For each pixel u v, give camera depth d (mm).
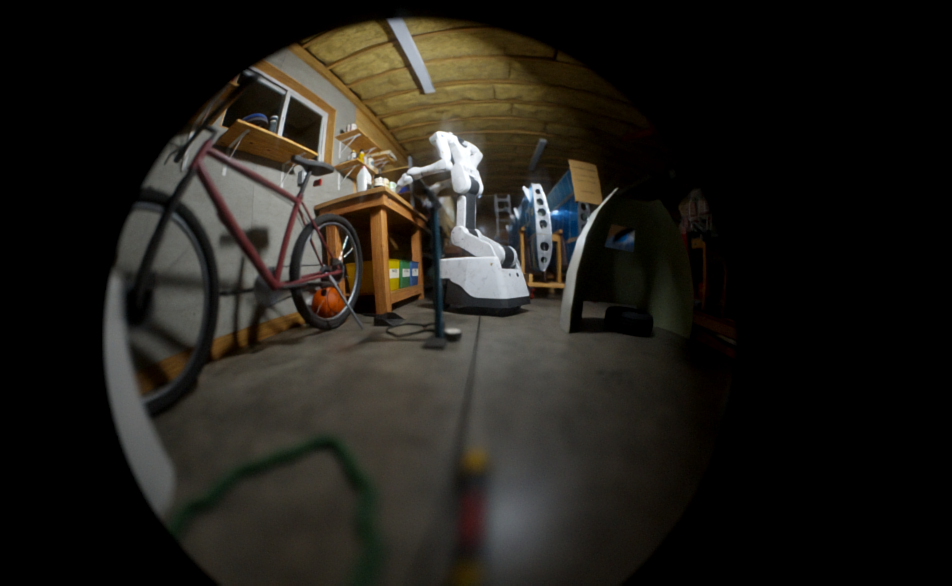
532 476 277
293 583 118
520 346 846
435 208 823
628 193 3142
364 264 1672
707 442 158
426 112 2008
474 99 1656
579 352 732
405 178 1574
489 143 2783
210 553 106
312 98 1087
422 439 393
